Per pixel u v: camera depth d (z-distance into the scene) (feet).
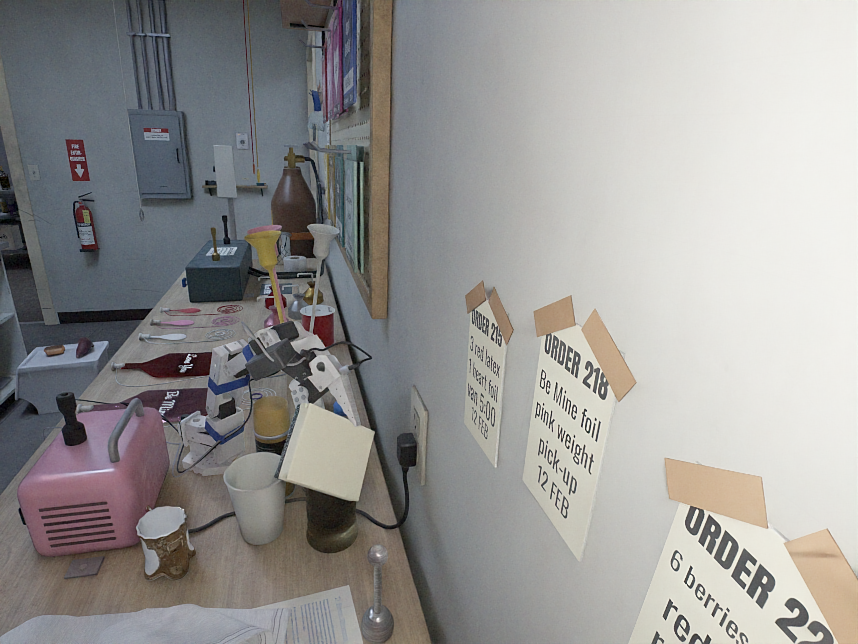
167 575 1.983
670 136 0.621
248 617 1.832
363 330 3.819
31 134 10.942
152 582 1.979
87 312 12.589
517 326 1.101
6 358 8.839
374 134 2.363
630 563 0.744
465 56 1.329
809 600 0.457
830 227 0.435
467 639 1.584
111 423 2.344
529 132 0.996
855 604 0.413
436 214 1.686
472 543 1.486
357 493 1.931
